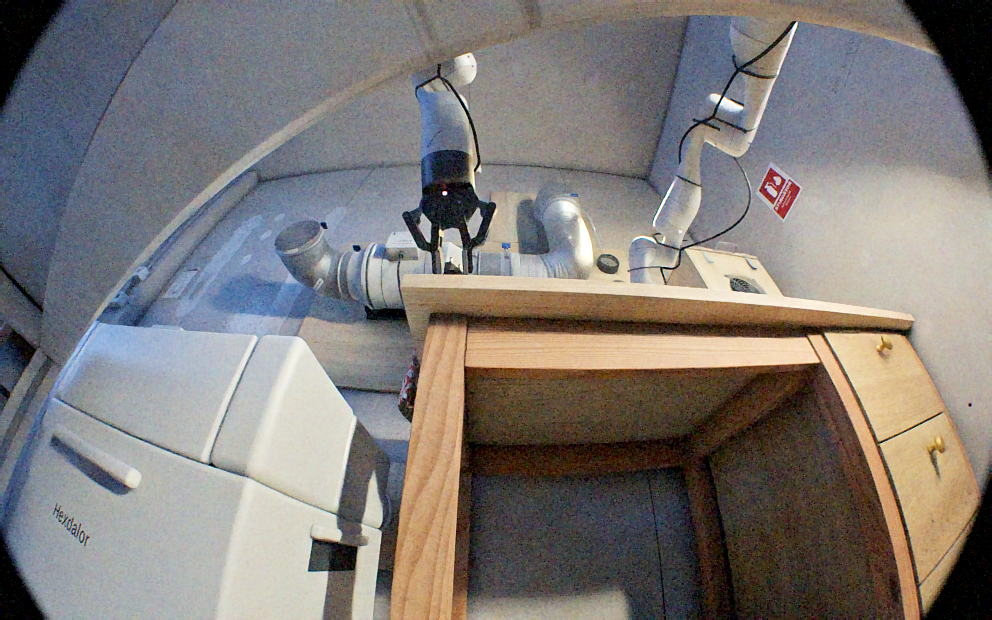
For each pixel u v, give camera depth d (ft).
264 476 0.566
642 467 2.215
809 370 1.148
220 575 0.376
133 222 0.179
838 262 1.932
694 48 3.574
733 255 2.841
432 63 0.216
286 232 2.840
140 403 0.586
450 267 1.389
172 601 0.309
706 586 1.561
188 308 3.497
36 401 0.416
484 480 2.348
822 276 2.152
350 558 0.936
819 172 2.001
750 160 3.042
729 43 2.768
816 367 1.102
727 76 3.048
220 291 3.720
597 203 5.195
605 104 5.013
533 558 1.948
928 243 0.942
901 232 1.189
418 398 0.994
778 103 2.312
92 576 0.261
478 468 2.239
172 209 0.176
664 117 5.018
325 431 0.875
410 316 1.255
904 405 0.814
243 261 4.147
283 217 4.951
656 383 1.629
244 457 0.545
